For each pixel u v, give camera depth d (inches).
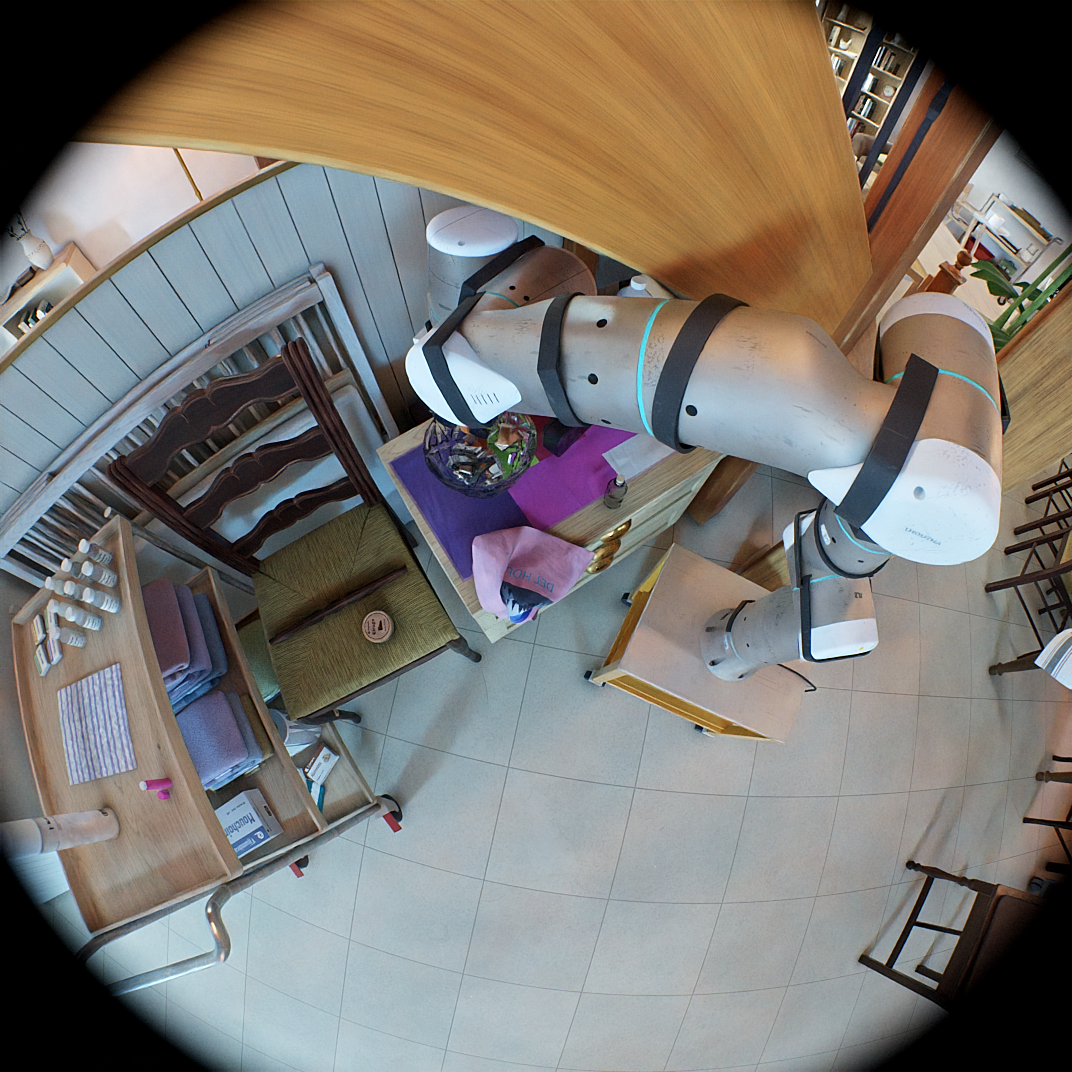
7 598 24.62
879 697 52.24
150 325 26.32
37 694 19.55
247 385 24.76
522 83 4.87
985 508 6.13
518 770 49.74
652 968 39.57
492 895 43.75
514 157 6.28
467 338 13.42
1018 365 13.97
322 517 49.33
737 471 47.25
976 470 6.25
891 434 7.38
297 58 2.95
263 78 2.94
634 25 4.30
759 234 12.13
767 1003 35.86
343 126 4.24
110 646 21.62
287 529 47.11
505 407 14.23
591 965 40.00
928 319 7.67
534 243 15.74
